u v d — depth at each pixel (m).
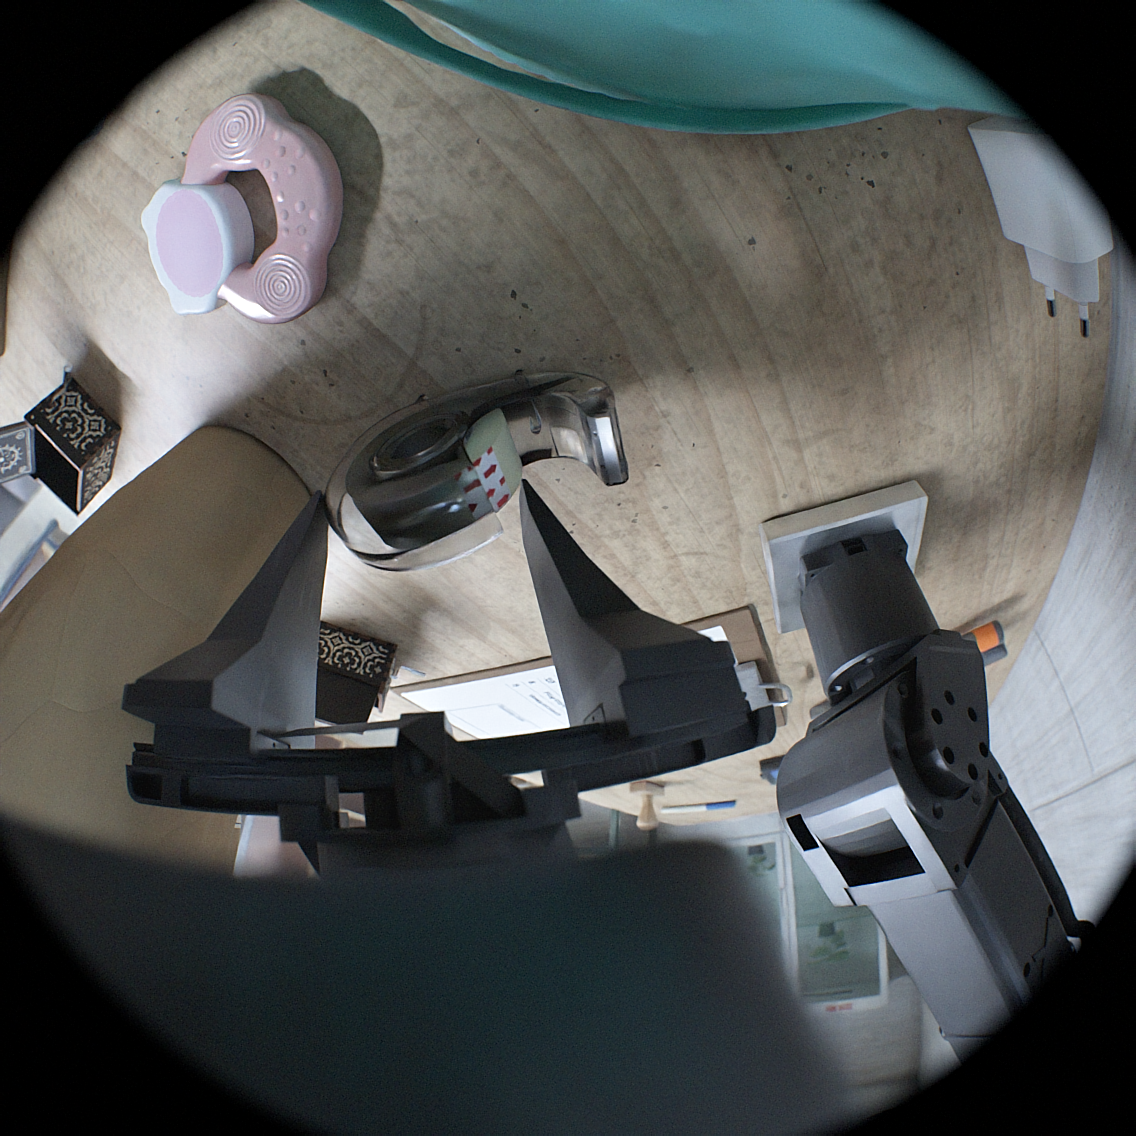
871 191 0.084
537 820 0.066
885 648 0.140
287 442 0.174
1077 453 0.130
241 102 0.058
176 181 0.071
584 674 0.111
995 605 0.231
